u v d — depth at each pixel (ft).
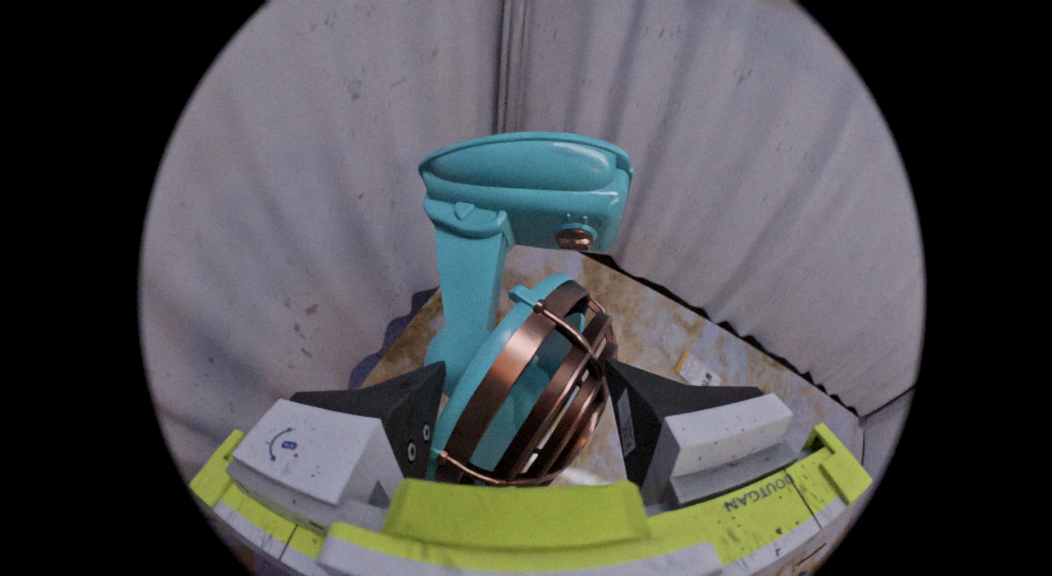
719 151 1.247
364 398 0.251
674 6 0.793
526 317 0.389
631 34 1.022
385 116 0.976
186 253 0.420
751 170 1.180
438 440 0.343
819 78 0.593
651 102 1.275
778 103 0.838
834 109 0.645
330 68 0.618
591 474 1.422
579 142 0.533
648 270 2.101
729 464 0.183
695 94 1.086
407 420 0.263
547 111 1.586
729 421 0.191
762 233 1.403
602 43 1.112
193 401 0.503
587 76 1.288
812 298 1.391
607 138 1.573
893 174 0.539
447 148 0.588
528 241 0.721
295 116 0.642
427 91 1.127
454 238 0.653
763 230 1.389
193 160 0.350
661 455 0.207
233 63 0.290
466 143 0.571
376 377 1.606
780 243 1.304
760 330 1.885
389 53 0.772
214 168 0.439
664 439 0.206
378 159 1.117
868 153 0.610
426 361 0.536
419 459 0.278
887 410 1.127
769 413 0.187
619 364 0.379
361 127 0.946
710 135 1.217
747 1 0.553
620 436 0.324
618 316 1.973
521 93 1.484
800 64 0.610
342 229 1.134
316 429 0.184
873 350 1.173
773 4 0.478
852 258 1.017
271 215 0.729
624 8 0.925
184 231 0.394
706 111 1.121
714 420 0.196
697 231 1.671
